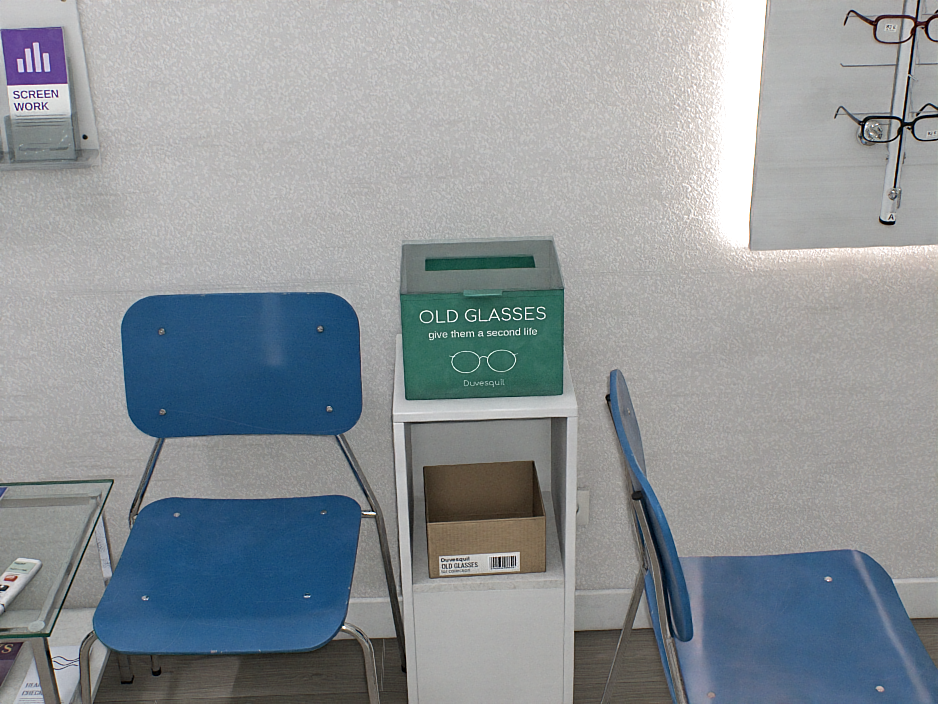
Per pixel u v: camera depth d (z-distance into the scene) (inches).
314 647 76.89
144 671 101.13
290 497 98.66
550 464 96.36
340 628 77.67
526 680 91.00
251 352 87.48
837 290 92.37
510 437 95.23
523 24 83.37
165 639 77.53
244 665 101.52
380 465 97.64
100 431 95.62
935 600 104.12
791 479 99.31
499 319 80.19
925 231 86.75
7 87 82.42
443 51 83.98
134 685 99.67
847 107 82.81
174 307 86.74
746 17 83.60
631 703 96.63
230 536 86.94
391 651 102.66
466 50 83.99
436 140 86.60
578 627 104.23
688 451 97.92
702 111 86.27
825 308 92.97
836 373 95.34
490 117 86.01
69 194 87.49
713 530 101.17
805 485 99.59
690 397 95.86
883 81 82.13
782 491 99.77
